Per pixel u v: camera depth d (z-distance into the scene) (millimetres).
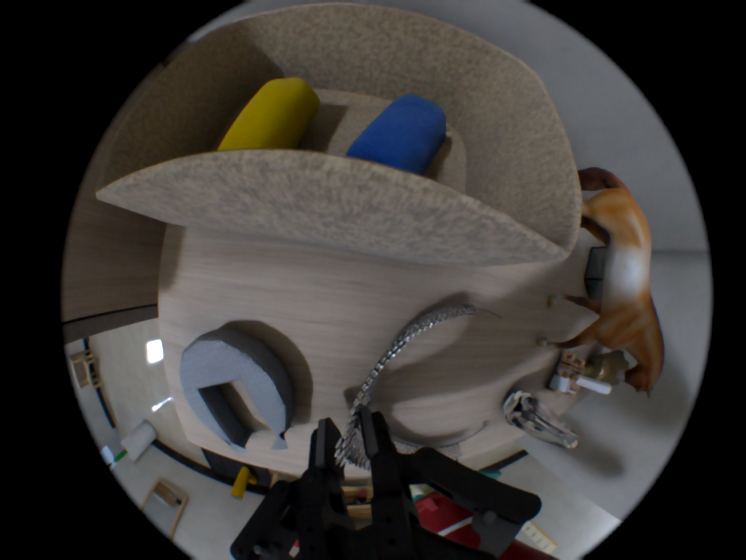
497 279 153
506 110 74
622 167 73
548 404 202
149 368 611
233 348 88
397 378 138
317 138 105
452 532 153
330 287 122
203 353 83
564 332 192
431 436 151
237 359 89
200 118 50
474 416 161
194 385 80
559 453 307
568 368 170
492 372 160
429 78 79
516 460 1352
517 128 71
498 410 170
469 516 179
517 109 66
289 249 114
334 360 126
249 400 112
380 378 135
